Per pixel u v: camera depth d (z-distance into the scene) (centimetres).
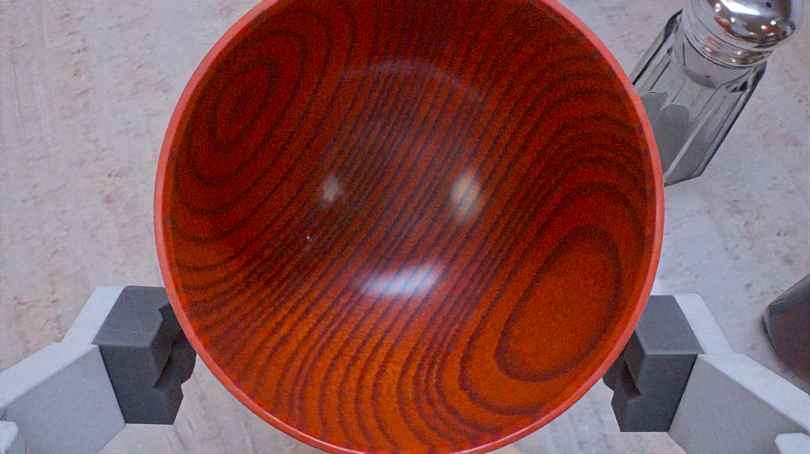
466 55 13.3
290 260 14.4
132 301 10.0
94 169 26.5
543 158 13.7
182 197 9.5
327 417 9.6
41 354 8.8
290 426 8.2
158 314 9.7
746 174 25.9
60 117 27.5
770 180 25.8
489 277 14.6
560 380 9.1
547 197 13.8
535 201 14.1
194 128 9.3
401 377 13.0
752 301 23.8
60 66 28.6
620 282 9.4
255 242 13.8
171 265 8.0
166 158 7.8
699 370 9.1
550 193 13.7
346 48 13.2
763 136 26.6
